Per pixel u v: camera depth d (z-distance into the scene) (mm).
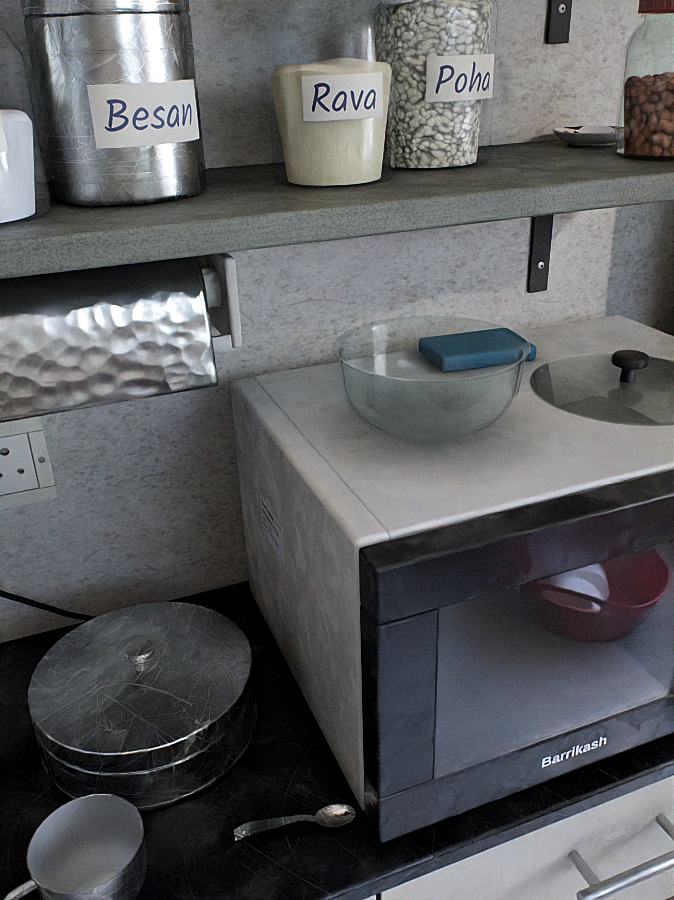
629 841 739
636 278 959
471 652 558
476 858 659
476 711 586
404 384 747
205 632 736
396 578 494
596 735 640
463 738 593
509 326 919
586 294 941
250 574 858
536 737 621
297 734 714
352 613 546
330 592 586
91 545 837
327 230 530
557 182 585
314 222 524
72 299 660
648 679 649
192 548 883
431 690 547
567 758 638
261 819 636
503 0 764
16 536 802
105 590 864
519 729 613
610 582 583
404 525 526
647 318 991
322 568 593
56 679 687
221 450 848
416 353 821
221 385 818
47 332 656
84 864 596
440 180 613
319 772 675
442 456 613
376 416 684
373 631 511
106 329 672
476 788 610
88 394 683
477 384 741
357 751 600
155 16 513
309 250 794
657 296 982
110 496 822
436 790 593
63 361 667
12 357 652
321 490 572
